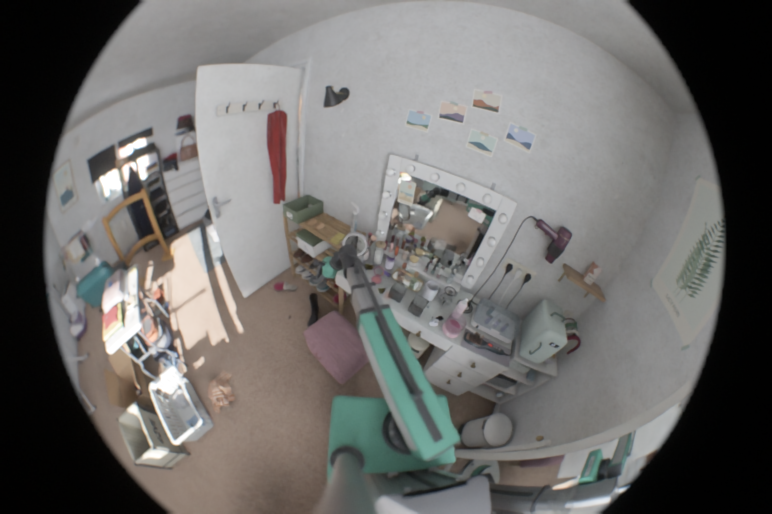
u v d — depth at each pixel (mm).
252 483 376
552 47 341
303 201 1639
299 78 1113
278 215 1666
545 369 736
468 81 688
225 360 1074
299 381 1166
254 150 1155
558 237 707
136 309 485
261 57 1226
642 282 330
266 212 1525
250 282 1627
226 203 1133
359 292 562
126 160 772
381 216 1224
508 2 277
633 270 419
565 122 517
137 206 1138
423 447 239
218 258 1914
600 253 622
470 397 1219
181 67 704
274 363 1221
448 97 784
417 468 270
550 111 539
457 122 827
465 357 910
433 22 568
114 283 405
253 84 844
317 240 1464
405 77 831
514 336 972
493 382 1034
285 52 1077
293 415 936
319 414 996
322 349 1043
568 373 625
